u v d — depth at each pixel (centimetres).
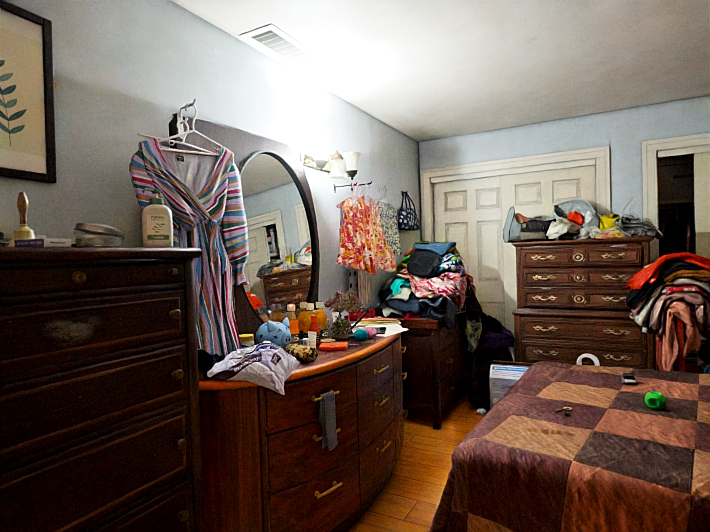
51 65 153.1
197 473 153.4
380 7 209.5
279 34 230.3
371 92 317.6
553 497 140.1
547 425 172.0
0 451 104.1
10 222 143.3
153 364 139.7
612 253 334.5
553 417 179.5
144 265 137.7
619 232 333.8
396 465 269.6
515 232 370.0
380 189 380.3
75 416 119.0
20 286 108.3
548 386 221.7
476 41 246.1
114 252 126.5
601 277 340.3
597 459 143.0
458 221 451.2
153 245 146.4
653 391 209.0
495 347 400.9
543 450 150.9
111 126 173.4
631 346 330.8
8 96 142.6
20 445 107.6
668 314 279.5
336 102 320.7
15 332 107.2
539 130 405.8
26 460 109.0
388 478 252.4
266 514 173.3
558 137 398.4
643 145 366.4
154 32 190.9
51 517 113.4
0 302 105.0
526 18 223.5
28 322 109.7
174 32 199.9
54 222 154.8
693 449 147.8
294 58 258.8
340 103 325.6
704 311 273.7
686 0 211.8
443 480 250.0
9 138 142.6
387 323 291.2
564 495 138.9
